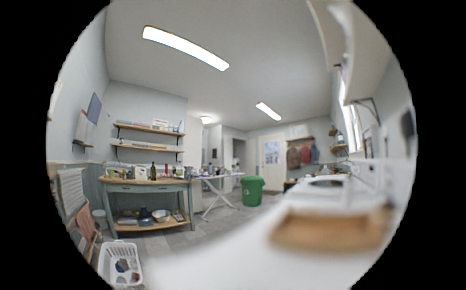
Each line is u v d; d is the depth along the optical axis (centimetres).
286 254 14.9
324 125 262.1
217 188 368.4
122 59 73.2
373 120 32.9
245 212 211.0
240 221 172.3
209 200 286.1
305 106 231.0
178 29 66.0
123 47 56.7
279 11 45.9
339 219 16.8
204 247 97.5
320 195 45.8
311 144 287.9
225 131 399.8
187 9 44.7
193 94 201.7
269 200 275.3
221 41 91.1
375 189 19.5
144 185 101.3
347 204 24.3
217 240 115.2
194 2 38.5
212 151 408.2
